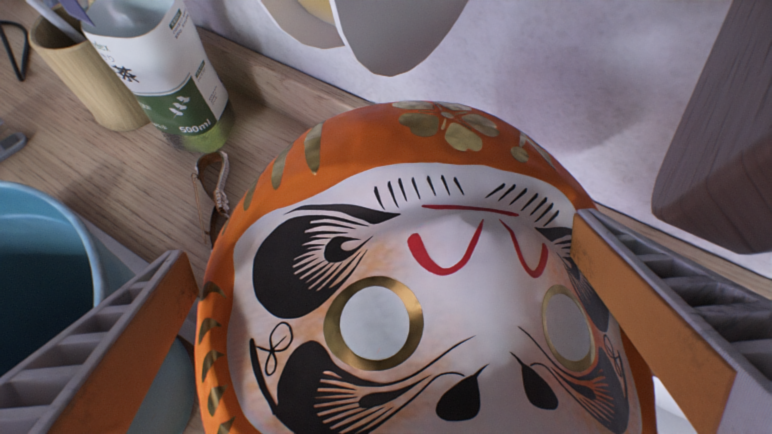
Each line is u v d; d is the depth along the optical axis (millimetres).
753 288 290
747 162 55
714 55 109
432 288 103
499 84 294
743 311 76
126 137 464
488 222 106
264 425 98
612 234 103
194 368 349
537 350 103
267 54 422
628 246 101
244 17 395
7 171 453
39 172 450
